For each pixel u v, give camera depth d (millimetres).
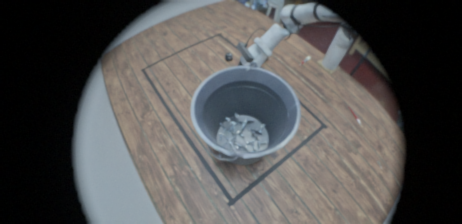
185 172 566
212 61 784
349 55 2054
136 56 809
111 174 391
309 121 660
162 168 570
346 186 558
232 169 574
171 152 594
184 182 553
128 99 688
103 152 411
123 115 654
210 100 482
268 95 510
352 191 551
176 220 505
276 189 551
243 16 977
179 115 656
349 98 720
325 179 567
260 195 542
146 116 653
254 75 475
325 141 626
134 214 382
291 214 520
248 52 587
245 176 566
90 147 355
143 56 806
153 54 811
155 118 649
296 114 406
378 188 555
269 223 509
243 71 468
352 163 593
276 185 556
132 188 458
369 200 537
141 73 753
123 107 671
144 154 588
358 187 557
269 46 577
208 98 466
